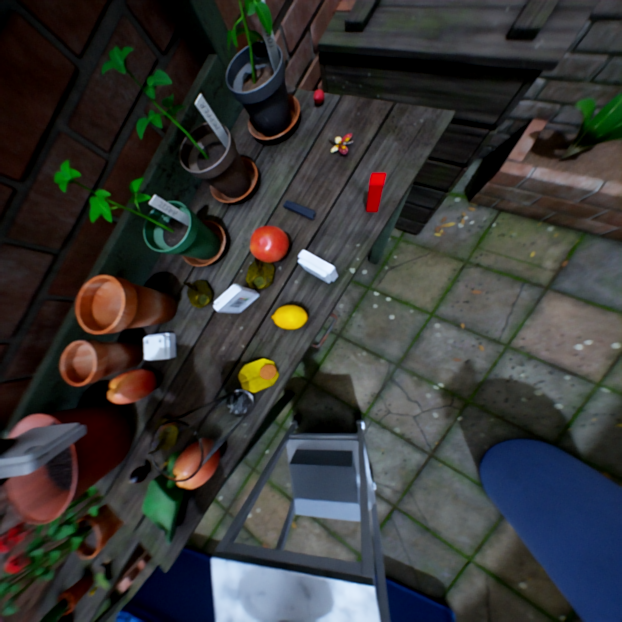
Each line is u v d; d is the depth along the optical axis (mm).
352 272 356
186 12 326
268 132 408
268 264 392
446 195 734
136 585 1342
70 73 289
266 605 434
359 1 430
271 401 372
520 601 854
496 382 949
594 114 732
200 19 328
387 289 1114
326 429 1125
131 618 968
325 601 406
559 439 873
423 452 997
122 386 376
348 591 397
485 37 375
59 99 293
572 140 807
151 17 323
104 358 377
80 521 752
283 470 1164
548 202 859
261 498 1182
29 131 286
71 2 264
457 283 1029
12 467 217
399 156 355
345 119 388
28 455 224
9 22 240
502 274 982
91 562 886
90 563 887
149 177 384
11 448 234
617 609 451
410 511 986
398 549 984
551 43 346
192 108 382
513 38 360
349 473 781
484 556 899
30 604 901
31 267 358
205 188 462
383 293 1119
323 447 911
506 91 409
